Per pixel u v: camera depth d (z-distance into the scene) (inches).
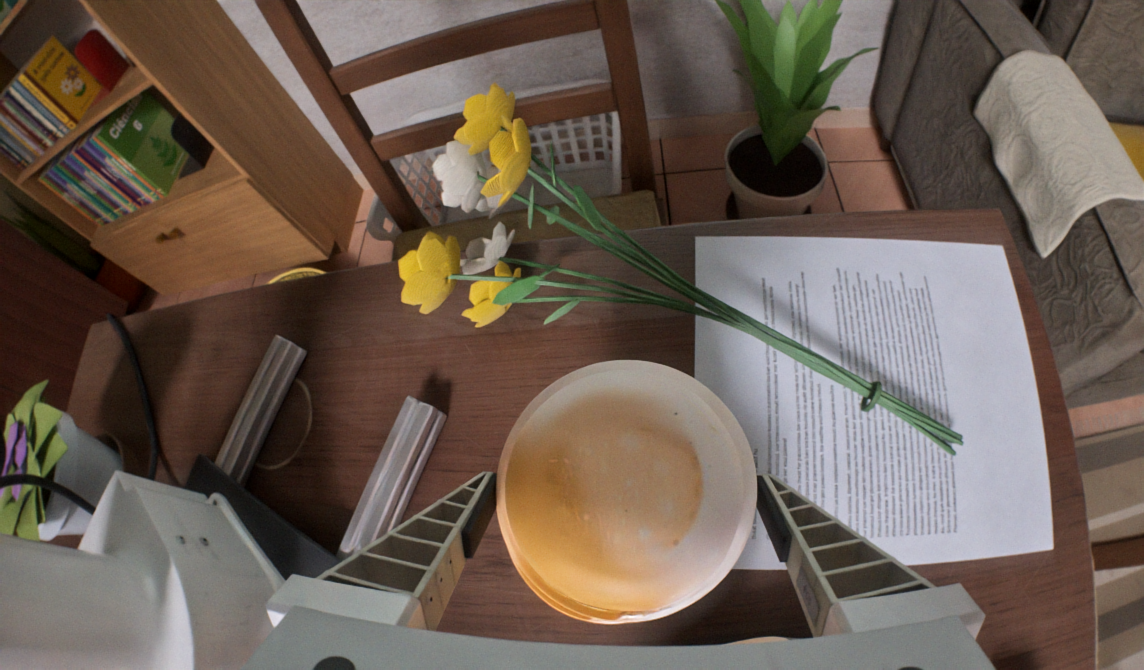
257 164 40.47
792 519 4.48
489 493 5.26
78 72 29.41
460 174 10.76
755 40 30.02
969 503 8.82
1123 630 24.51
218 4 32.66
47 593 4.73
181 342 15.01
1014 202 24.15
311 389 13.00
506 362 12.18
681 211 48.83
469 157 10.92
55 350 42.55
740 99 47.64
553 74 45.28
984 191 27.29
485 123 10.07
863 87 44.43
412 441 10.91
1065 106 18.86
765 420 10.49
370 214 42.20
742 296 11.69
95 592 5.73
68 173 35.58
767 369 10.91
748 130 41.50
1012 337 9.90
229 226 44.93
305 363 13.39
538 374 11.90
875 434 9.87
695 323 11.65
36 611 4.34
